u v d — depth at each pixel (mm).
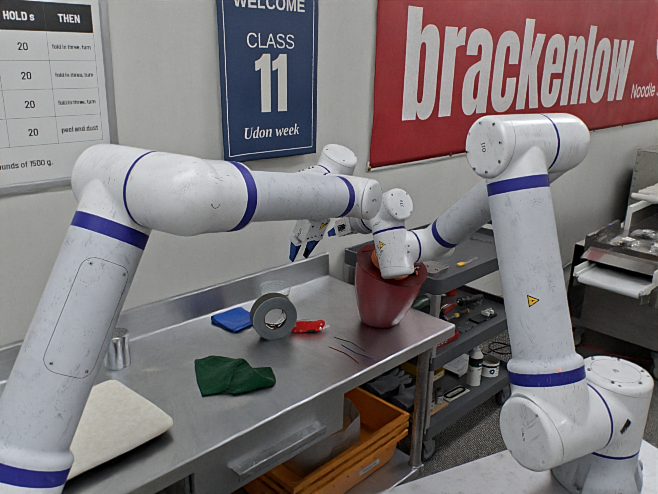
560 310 1257
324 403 1691
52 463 963
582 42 3709
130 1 1709
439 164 2967
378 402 2332
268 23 2027
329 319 2122
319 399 1671
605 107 4186
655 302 2989
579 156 1338
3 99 1536
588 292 3364
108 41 1680
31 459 942
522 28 3184
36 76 1578
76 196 1067
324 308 2211
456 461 2614
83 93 1673
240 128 2042
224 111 1978
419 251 1786
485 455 2659
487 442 2748
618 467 1343
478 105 3064
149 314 1958
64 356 973
